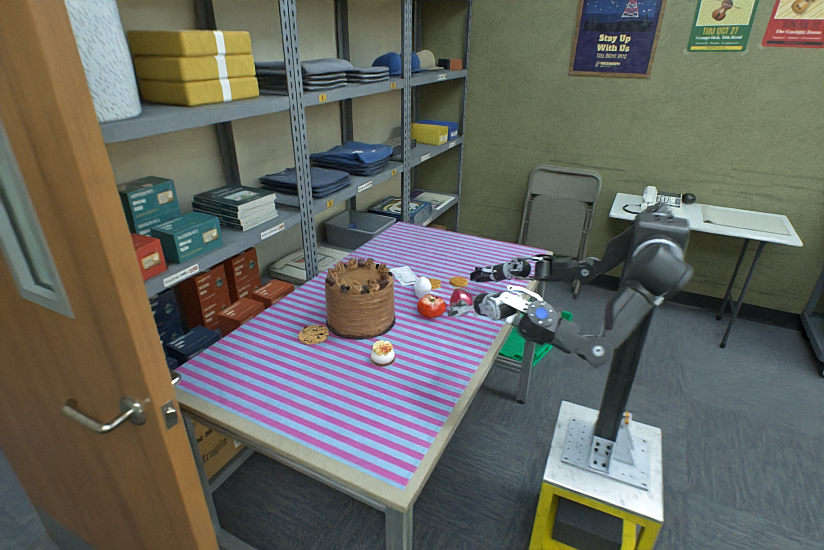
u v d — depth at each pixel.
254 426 1.083
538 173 3.186
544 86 3.025
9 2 0.565
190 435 1.287
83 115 0.631
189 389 1.192
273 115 2.212
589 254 3.336
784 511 1.807
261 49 2.062
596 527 1.472
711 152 2.759
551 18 2.853
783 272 2.840
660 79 2.728
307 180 1.887
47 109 0.618
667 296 0.986
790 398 2.373
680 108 2.741
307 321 1.477
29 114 0.642
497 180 3.423
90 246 0.711
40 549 1.643
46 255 0.782
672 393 2.397
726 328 2.937
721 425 2.203
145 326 0.785
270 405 1.144
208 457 1.759
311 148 2.513
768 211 2.750
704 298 3.102
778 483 1.920
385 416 1.115
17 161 0.707
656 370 2.561
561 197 3.166
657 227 1.085
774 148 2.618
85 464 1.142
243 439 1.107
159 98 1.491
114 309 0.757
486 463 1.993
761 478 1.941
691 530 1.733
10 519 1.743
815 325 2.721
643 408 2.298
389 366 1.282
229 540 1.456
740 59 2.530
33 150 0.674
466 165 3.485
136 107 1.270
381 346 1.290
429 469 0.991
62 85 0.601
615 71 2.808
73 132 0.624
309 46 2.330
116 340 0.798
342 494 1.852
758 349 2.743
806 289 2.821
